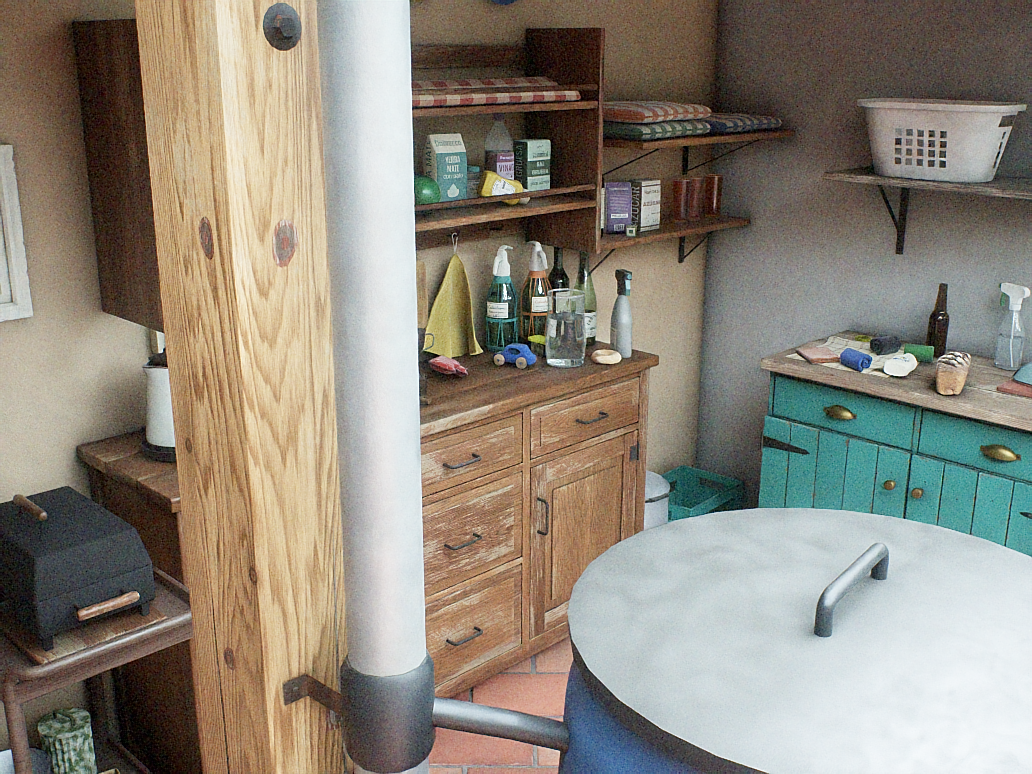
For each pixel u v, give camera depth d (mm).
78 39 2372
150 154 991
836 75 3679
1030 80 3247
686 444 4374
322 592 1059
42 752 2516
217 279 952
